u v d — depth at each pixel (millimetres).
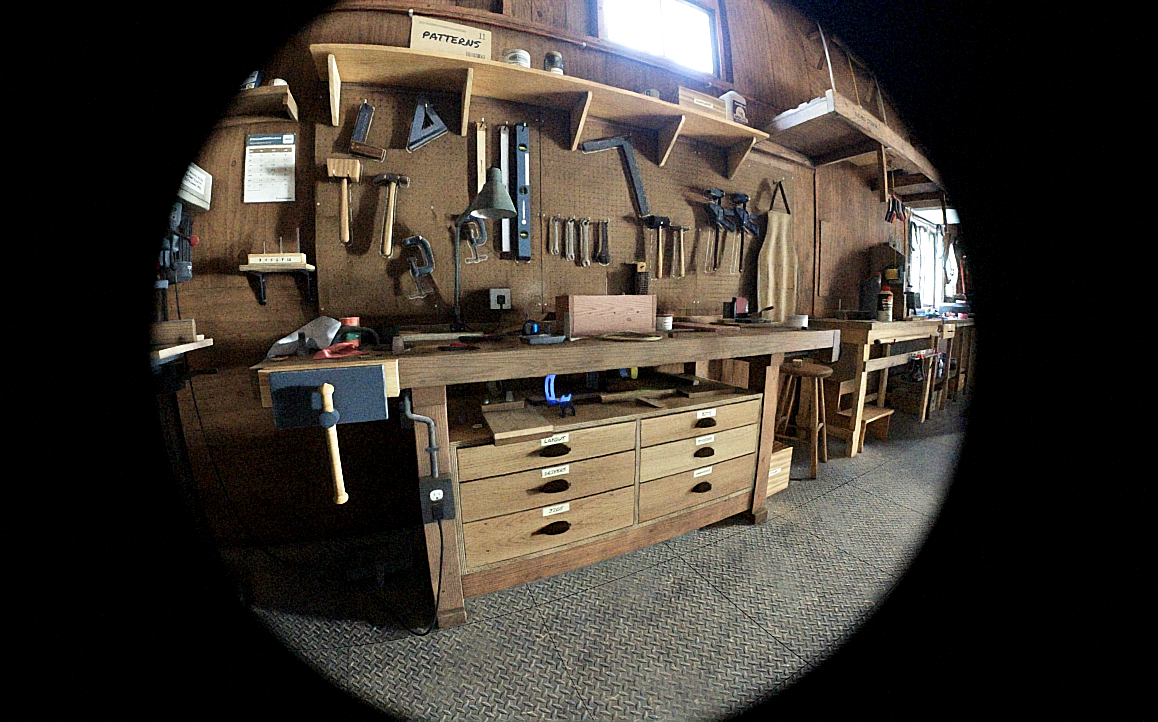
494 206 1047
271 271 1228
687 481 1367
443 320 1525
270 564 1221
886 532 1345
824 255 2454
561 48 1577
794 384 2144
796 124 1714
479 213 1149
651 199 1823
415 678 839
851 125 1750
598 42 1642
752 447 1493
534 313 1677
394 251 1400
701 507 1415
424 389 937
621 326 1448
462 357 937
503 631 1026
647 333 1459
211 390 1207
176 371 933
